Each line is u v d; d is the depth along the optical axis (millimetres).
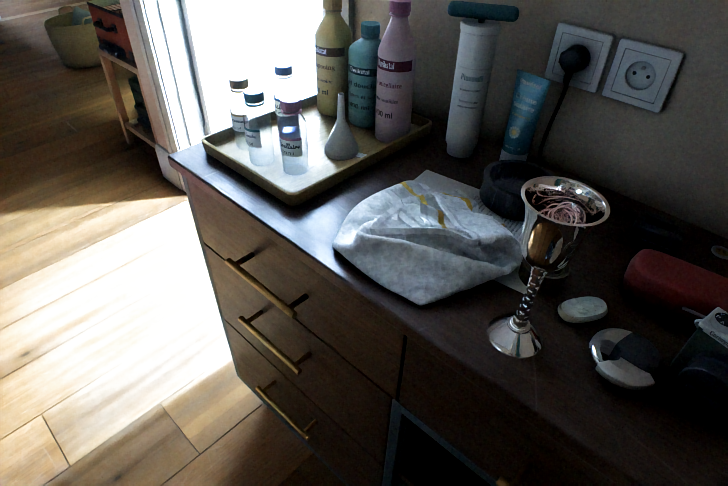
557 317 502
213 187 686
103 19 1921
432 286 512
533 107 671
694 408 405
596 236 612
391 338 552
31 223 1853
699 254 588
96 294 1560
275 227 614
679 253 588
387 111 746
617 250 591
